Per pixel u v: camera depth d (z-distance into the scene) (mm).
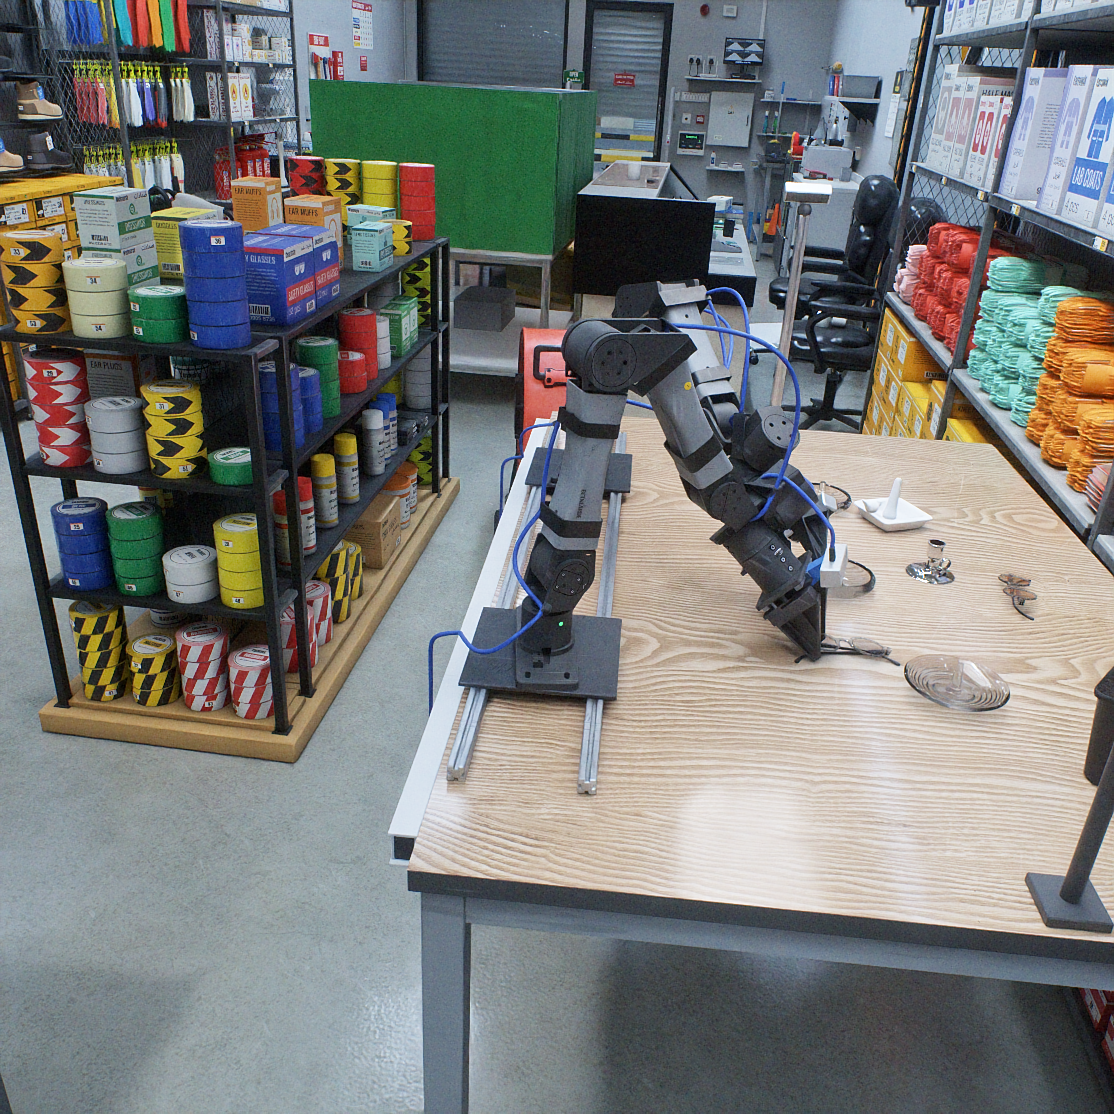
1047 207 2306
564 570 1171
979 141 2960
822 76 10688
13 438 2159
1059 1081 1730
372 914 1992
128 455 2170
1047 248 3474
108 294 2025
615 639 1286
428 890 943
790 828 1013
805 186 1940
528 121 4376
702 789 1062
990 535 1720
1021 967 933
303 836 2182
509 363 4947
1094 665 1339
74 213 4735
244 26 6223
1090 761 1096
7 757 2373
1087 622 1449
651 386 1108
